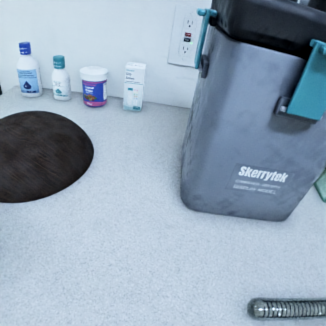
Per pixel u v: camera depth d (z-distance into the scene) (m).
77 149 0.402
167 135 0.545
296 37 0.194
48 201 0.349
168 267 0.293
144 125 0.567
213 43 0.283
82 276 0.268
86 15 0.538
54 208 0.341
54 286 0.252
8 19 0.545
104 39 0.576
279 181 0.313
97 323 0.228
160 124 0.581
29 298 0.234
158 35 0.560
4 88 0.687
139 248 0.310
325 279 0.296
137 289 0.265
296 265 0.313
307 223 0.381
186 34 0.546
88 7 0.525
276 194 0.330
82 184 0.388
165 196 0.392
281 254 0.326
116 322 0.232
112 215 0.347
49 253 0.283
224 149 0.288
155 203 0.377
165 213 0.364
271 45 0.207
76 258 0.285
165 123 0.588
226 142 0.281
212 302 0.262
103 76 0.562
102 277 0.271
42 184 0.346
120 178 0.412
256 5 0.181
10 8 0.526
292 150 0.278
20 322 0.212
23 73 0.567
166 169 0.448
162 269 0.290
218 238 0.338
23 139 0.355
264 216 0.365
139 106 0.611
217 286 0.279
